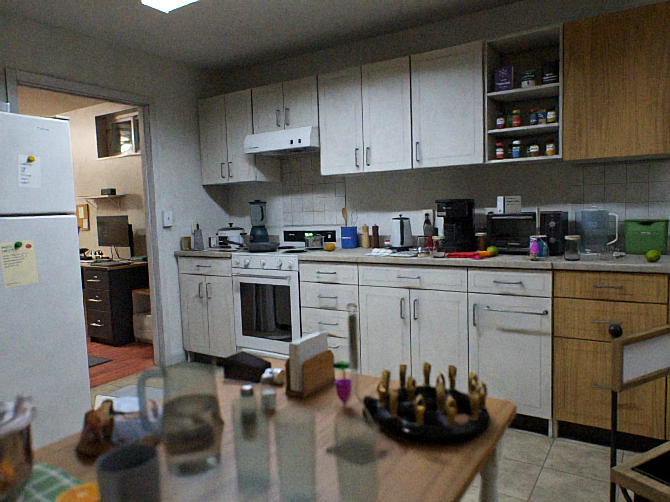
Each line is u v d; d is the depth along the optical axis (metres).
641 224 2.600
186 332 3.955
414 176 3.456
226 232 4.072
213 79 4.269
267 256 3.423
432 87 2.986
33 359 2.366
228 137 3.924
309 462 0.920
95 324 4.579
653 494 1.525
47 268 2.414
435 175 3.373
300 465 0.910
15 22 2.947
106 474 0.681
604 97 2.508
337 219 3.819
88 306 4.680
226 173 3.971
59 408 2.474
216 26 3.225
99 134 5.471
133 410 1.018
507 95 2.840
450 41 3.236
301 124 3.531
